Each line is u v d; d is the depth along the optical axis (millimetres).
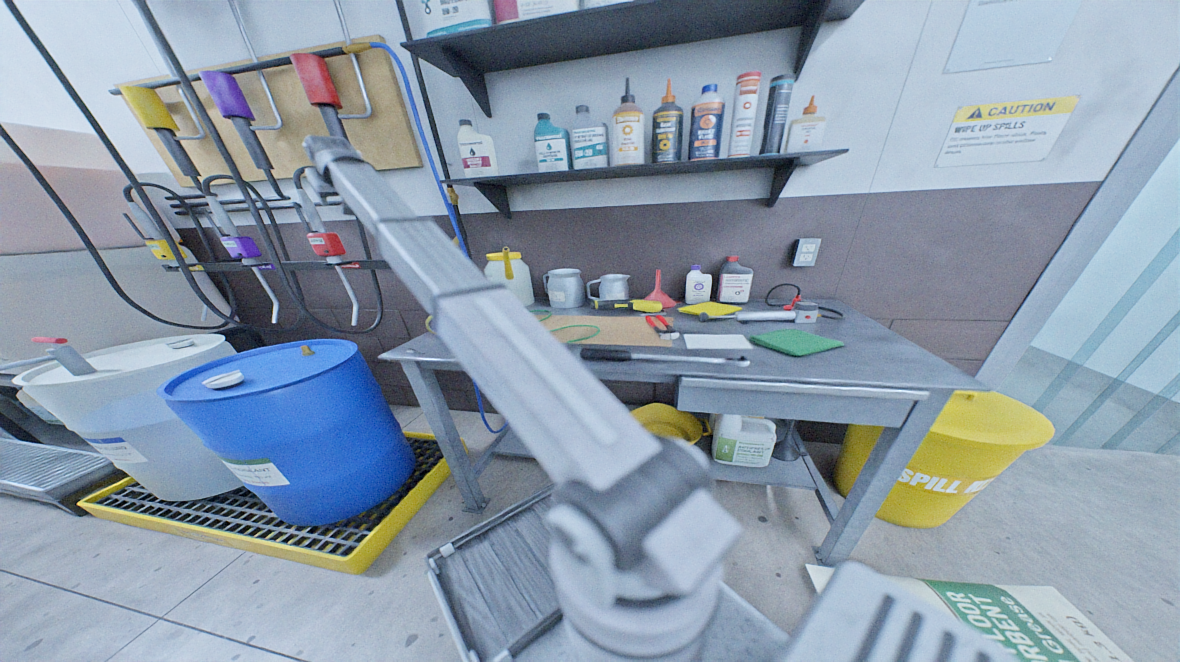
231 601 1022
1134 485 1275
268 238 969
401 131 1188
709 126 911
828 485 1340
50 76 1373
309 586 1054
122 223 1425
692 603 379
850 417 732
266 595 1034
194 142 1373
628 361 793
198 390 955
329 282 1661
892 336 866
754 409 772
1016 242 1026
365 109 1173
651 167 918
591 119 983
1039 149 907
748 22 846
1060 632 811
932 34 837
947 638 397
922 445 968
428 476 1352
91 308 1361
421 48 897
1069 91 841
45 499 1315
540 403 387
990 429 897
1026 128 891
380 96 1141
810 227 1115
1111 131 863
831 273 1177
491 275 1242
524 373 408
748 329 964
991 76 854
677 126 946
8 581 1114
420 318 1663
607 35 876
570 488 350
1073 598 930
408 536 1207
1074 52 807
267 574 1097
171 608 1010
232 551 1181
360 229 1206
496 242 1369
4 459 1470
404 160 1240
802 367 724
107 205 1385
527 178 1038
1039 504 1216
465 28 888
